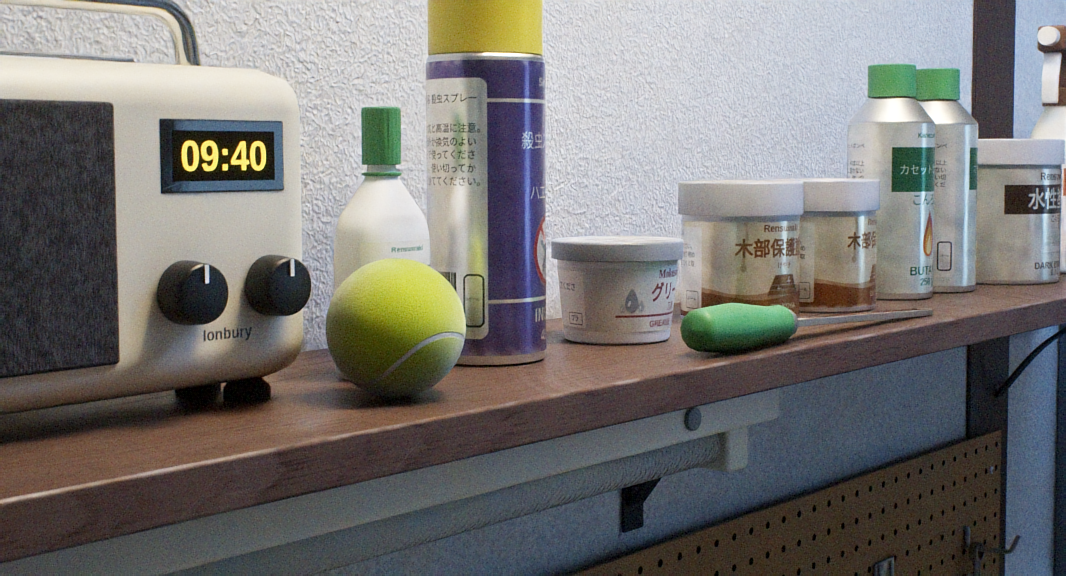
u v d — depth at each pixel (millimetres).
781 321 894
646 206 1138
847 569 1358
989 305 1137
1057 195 1330
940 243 1234
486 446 681
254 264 673
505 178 806
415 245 772
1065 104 1448
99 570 576
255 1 846
